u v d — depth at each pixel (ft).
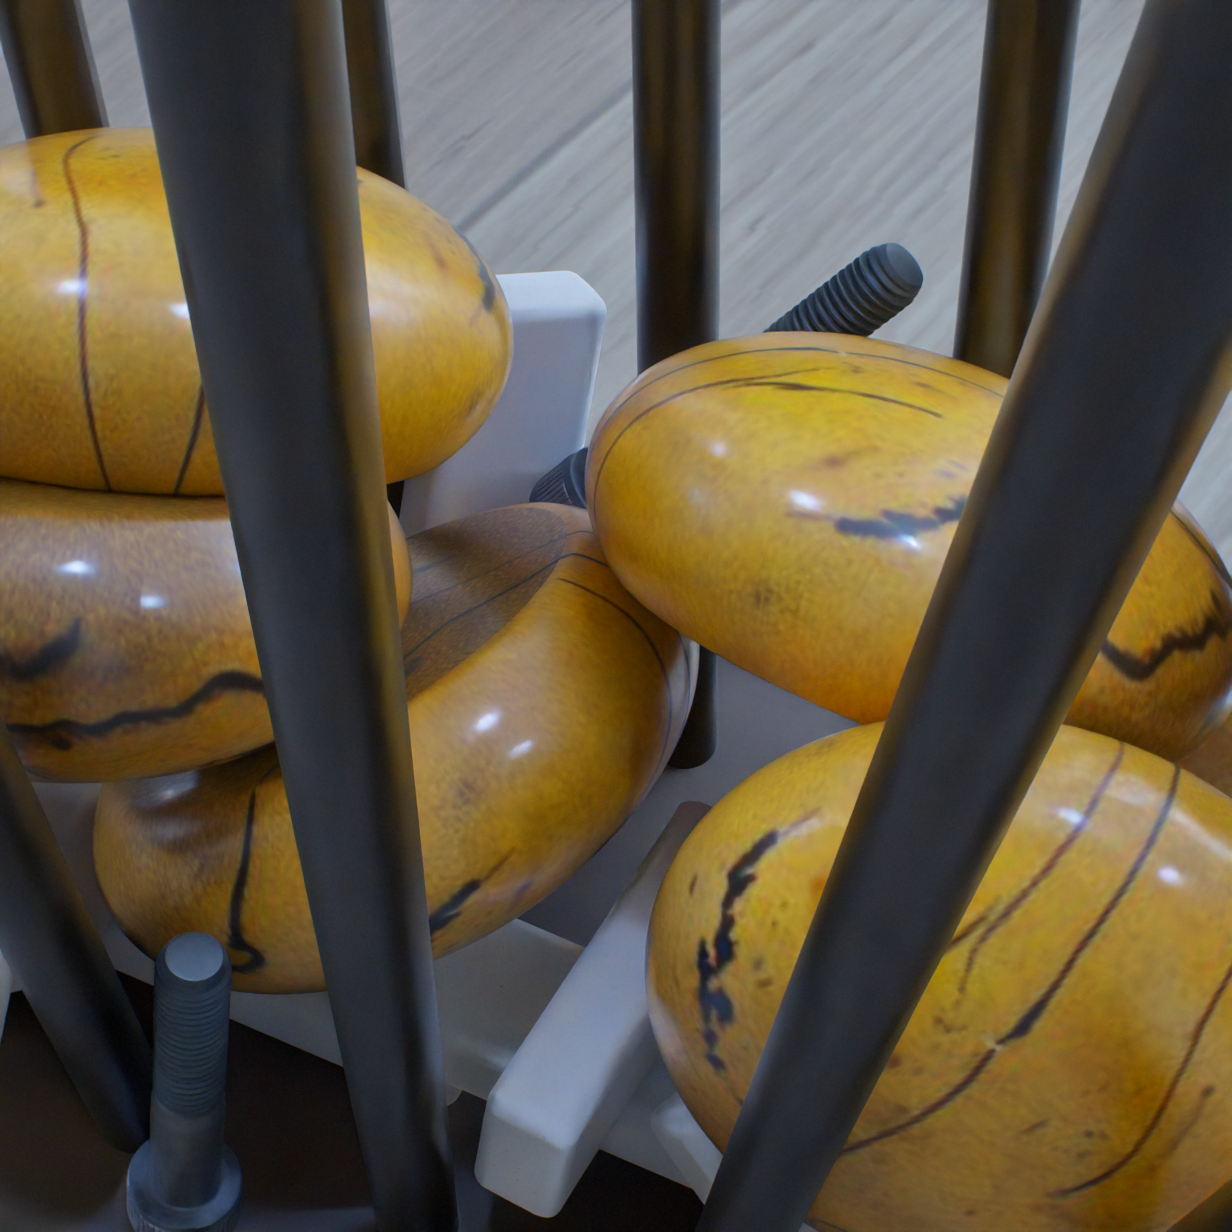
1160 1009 1.241
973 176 1.485
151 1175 1.507
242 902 1.399
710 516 1.323
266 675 0.967
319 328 0.773
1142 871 1.235
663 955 1.338
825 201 2.082
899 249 1.504
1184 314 0.627
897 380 1.365
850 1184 1.328
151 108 0.703
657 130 1.503
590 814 1.412
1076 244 0.637
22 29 1.474
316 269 0.750
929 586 1.294
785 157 2.100
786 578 1.305
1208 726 1.377
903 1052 1.268
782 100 2.130
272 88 0.679
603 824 1.427
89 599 1.285
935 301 2.043
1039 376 0.680
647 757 1.432
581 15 2.154
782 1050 1.111
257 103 0.683
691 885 1.316
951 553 0.779
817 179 2.092
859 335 1.514
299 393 0.796
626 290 2.016
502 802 1.382
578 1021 1.442
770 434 1.330
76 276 1.308
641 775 1.434
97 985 1.382
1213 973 1.241
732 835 1.300
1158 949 1.236
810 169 2.097
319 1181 1.565
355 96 1.511
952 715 0.822
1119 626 1.316
